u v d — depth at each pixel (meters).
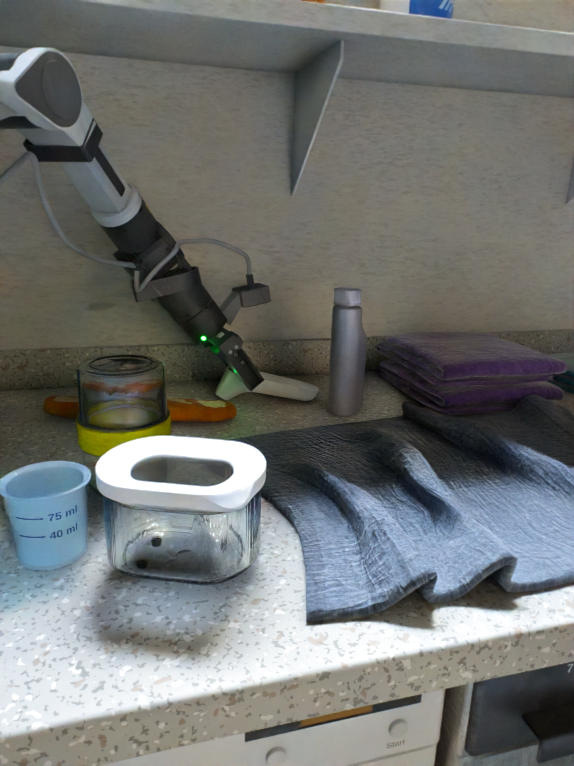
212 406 0.744
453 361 0.776
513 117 0.956
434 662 0.370
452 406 0.779
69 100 0.503
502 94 0.939
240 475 0.415
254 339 0.947
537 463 0.576
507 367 0.779
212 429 0.722
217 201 0.868
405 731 0.480
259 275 0.918
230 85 0.826
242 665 0.350
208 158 0.847
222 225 0.880
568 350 1.107
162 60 0.785
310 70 0.776
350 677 0.354
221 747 0.436
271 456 0.634
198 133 0.833
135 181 0.829
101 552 0.460
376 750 0.483
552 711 0.493
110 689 0.330
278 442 0.670
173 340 0.911
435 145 0.934
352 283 0.965
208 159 0.847
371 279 0.972
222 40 0.685
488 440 0.630
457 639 0.376
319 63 0.742
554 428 0.733
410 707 0.479
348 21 0.639
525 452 0.589
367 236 0.948
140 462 0.442
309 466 0.575
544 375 0.817
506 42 0.694
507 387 0.796
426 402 0.822
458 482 0.584
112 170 0.607
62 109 0.496
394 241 0.963
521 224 1.018
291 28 0.634
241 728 0.342
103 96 0.788
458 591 0.410
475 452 0.643
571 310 1.101
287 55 0.743
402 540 0.429
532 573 0.435
